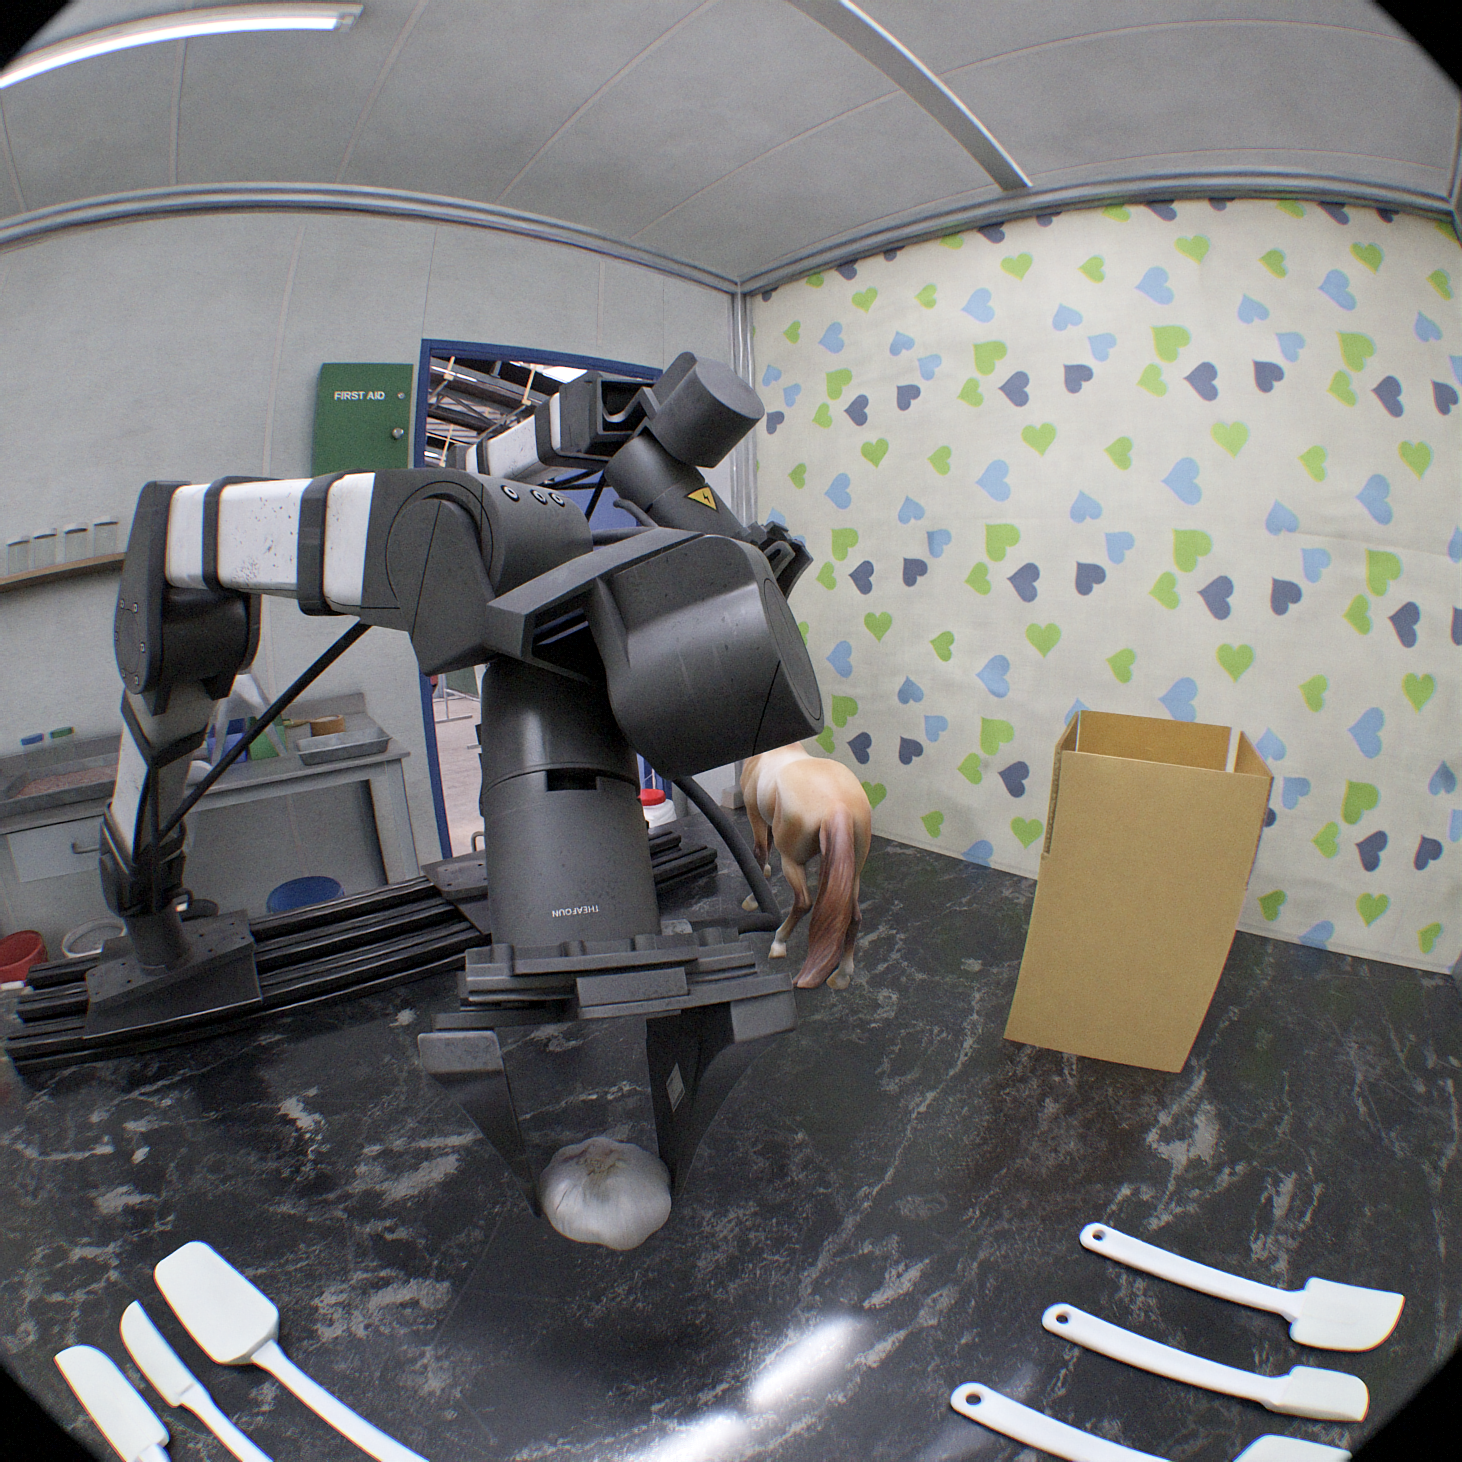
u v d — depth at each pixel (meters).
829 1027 0.472
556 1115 0.371
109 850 0.335
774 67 0.995
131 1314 0.091
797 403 0.849
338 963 0.479
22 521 0.897
